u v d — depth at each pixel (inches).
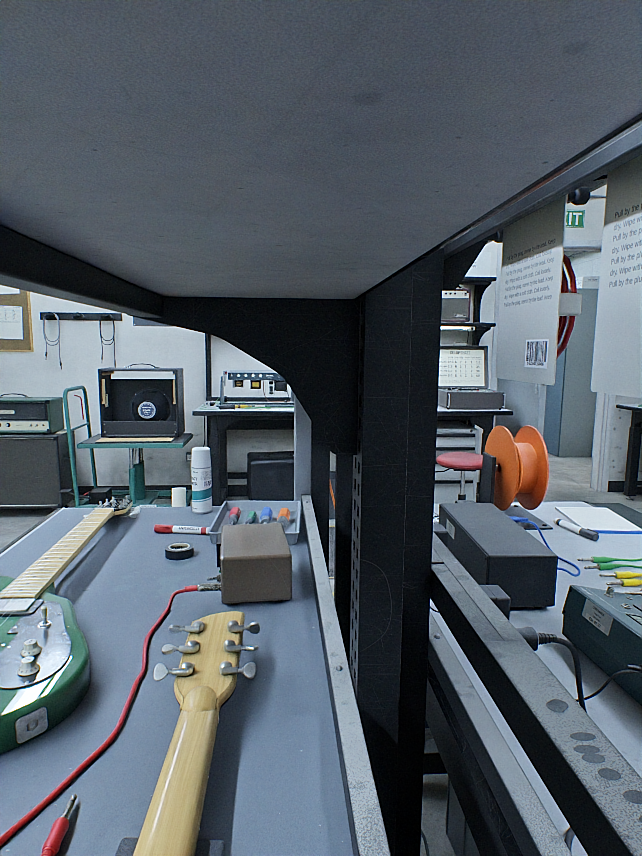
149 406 156.21
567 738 17.12
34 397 159.35
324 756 23.62
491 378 181.65
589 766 15.98
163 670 26.06
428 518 29.86
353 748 22.44
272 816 20.57
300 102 4.95
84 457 176.40
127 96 4.86
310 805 21.08
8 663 27.13
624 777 15.58
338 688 26.40
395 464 24.00
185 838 17.82
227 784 22.06
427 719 38.86
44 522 54.98
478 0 3.49
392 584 24.80
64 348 171.11
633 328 15.21
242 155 6.32
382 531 24.40
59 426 159.63
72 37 3.94
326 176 7.07
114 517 56.52
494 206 8.48
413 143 5.91
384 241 11.30
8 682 25.59
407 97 4.83
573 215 176.27
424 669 31.14
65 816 20.04
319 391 24.64
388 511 24.29
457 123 5.38
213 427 149.69
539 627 34.92
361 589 24.73
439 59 4.20
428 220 9.43
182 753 21.43
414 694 31.33
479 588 27.85
